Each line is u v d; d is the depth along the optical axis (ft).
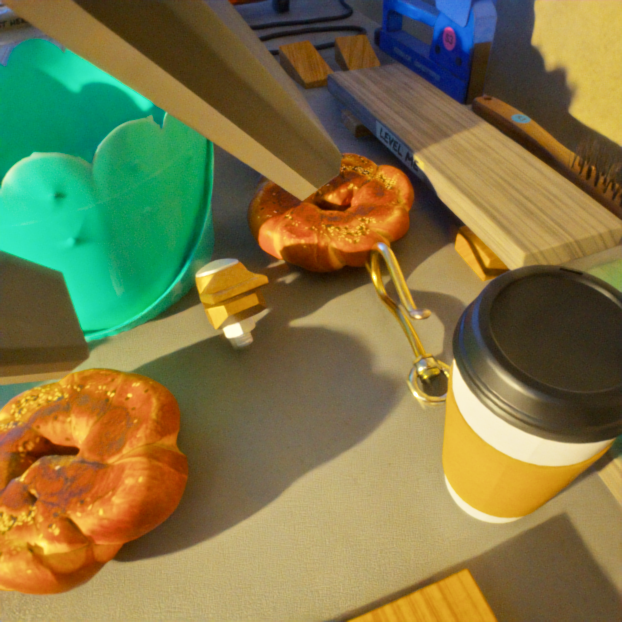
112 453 0.682
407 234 1.191
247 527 0.729
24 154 1.199
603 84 1.463
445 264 1.114
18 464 0.694
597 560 0.670
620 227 0.995
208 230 1.100
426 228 1.205
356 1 2.859
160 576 0.681
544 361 0.495
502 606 0.638
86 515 0.613
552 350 0.504
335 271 1.110
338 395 0.887
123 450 0.683
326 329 0.994
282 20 2.379
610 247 1.028
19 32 2.542
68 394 0.776
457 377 0.562
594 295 0.548
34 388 0.796
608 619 0.613
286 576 0.679
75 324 0.302
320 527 0.727
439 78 1.734
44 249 0.800
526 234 0.981
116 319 0.973
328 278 1.095
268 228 1.055
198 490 0.771
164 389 0.777
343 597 0.657
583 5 1.434
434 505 0.743
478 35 1.507
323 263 1.039
